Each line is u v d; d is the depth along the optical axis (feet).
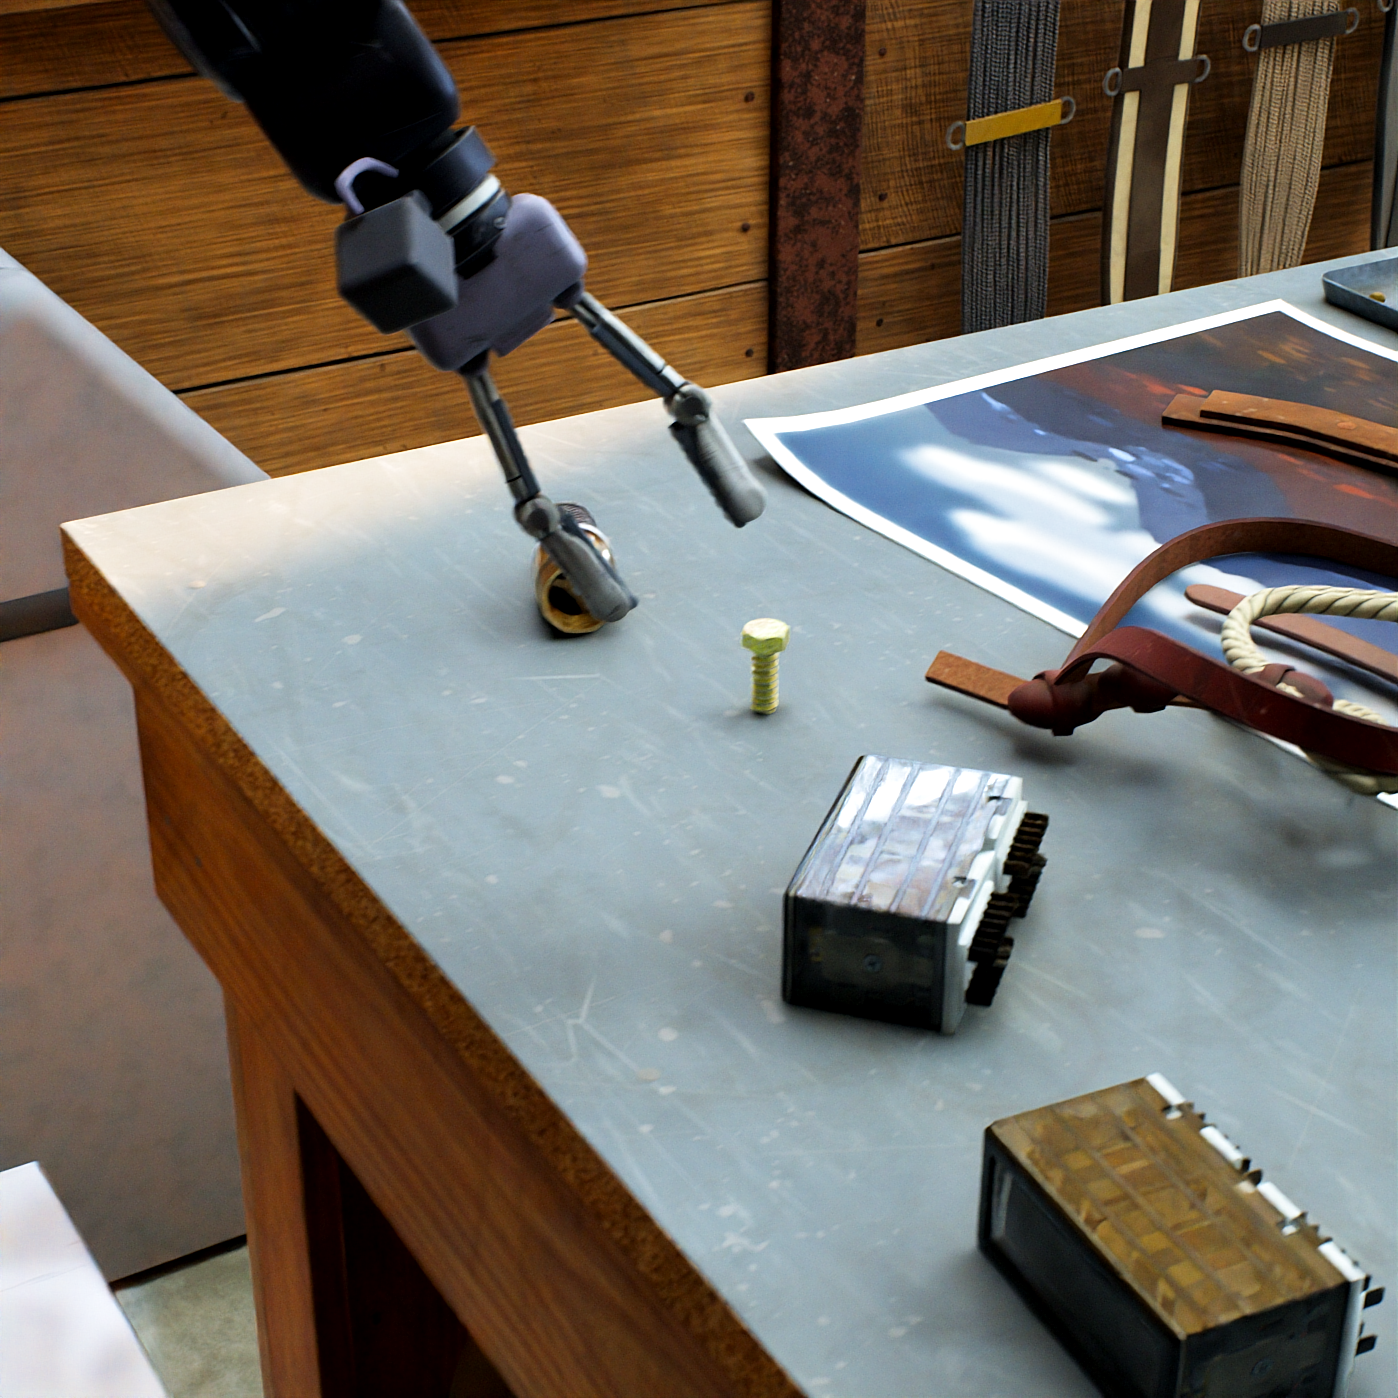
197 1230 6.959
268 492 3.817
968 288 8.783
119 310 7.531
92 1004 6.495
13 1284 2.895
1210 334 4.373
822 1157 2.437
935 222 8.882
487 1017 2.637
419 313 2.216
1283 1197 2.385
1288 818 2.990
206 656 3.348
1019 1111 2.500
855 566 3.592
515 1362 2.995
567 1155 2.512
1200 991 2.680
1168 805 3.016
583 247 8.225
